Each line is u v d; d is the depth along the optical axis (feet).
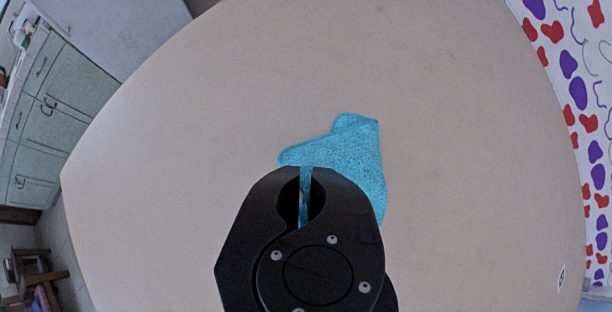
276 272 0.207
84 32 1.557
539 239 0.692
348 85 0.809
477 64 0.862
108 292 0.614
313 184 0.432
